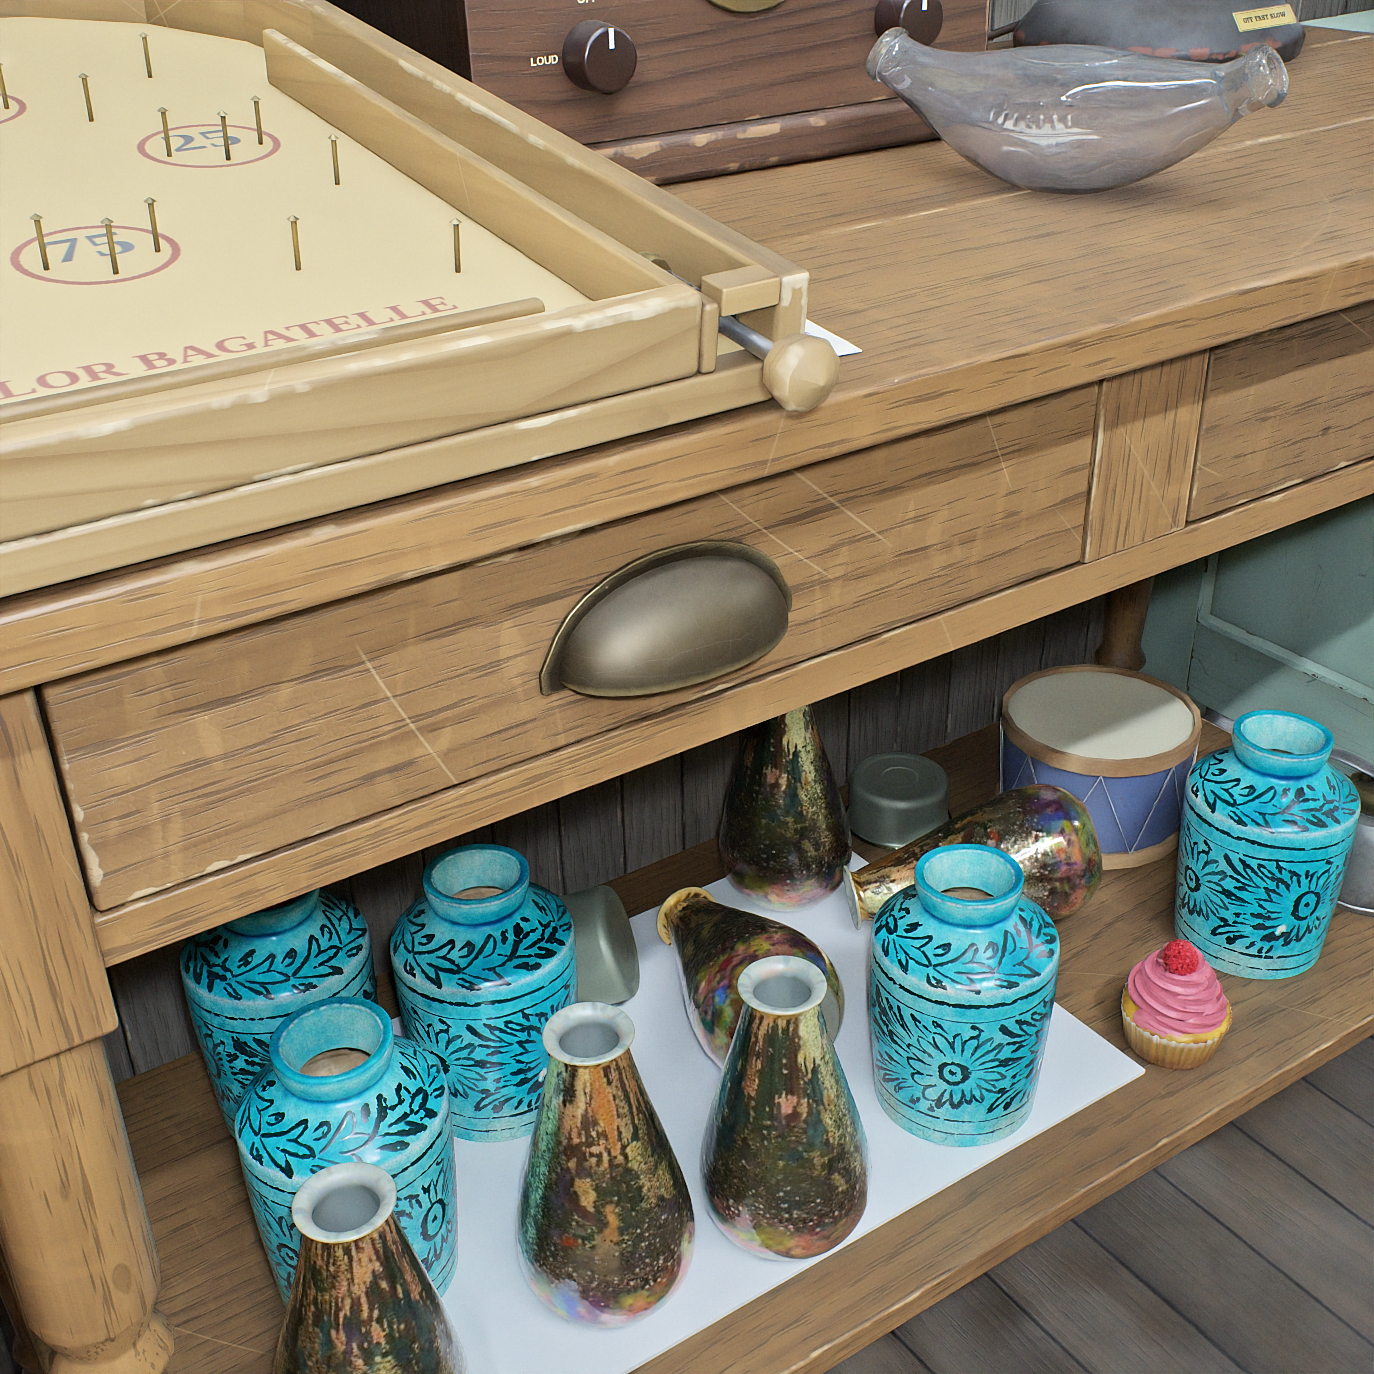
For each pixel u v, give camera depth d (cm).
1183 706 119.7
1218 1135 127.3
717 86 77.3
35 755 45.0
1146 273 62.8
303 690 49.5
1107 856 116.5
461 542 46.3
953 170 78.7
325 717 50.4
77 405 43.1
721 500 55.7
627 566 54.4
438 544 45.9
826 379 46.6
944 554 63.1
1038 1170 92.6
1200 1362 109.8
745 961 94.5
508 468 47.4
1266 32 99.0
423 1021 91.1
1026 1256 117.6
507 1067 91.9
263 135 64.6
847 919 112.3
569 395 46.1
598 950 99.5
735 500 56.1
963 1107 92.0
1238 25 97.5
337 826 52.3
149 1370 57.3
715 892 115.3
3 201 57.4
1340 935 110.1
